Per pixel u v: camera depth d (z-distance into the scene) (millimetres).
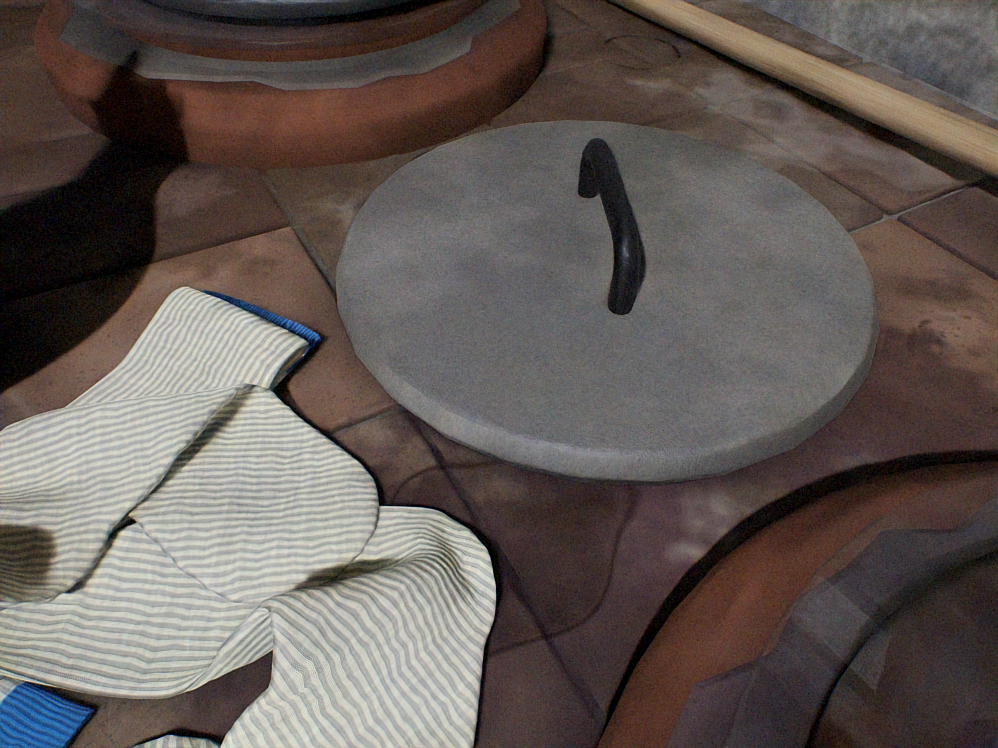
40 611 281
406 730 257
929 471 300
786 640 239
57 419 330
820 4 710
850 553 263
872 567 256
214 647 277
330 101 502
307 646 239
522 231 430
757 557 268
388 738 255
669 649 246
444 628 276
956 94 623
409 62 530
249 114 496
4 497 309
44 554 289
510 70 567
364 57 527
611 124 523
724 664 234
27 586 273
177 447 320
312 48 514
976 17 600
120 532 304
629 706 236
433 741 253
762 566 261
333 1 496
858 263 415
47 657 267
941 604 227
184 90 500
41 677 261
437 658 272
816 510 285
